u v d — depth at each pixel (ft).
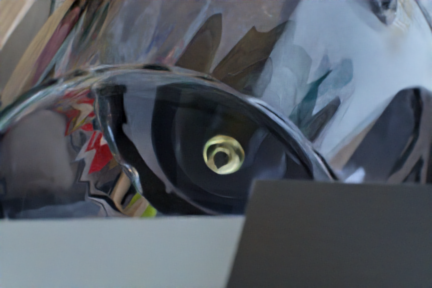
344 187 0.166
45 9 5.358
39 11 5.378
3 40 3.500
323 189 0.165
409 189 0.165
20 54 5.612
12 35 5.539
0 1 3.382
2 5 3.391
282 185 0.167
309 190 0.165
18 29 5.500
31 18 5.424
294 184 0.168
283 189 0.165
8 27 3.446
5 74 5.741
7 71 5.722
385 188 0.166
